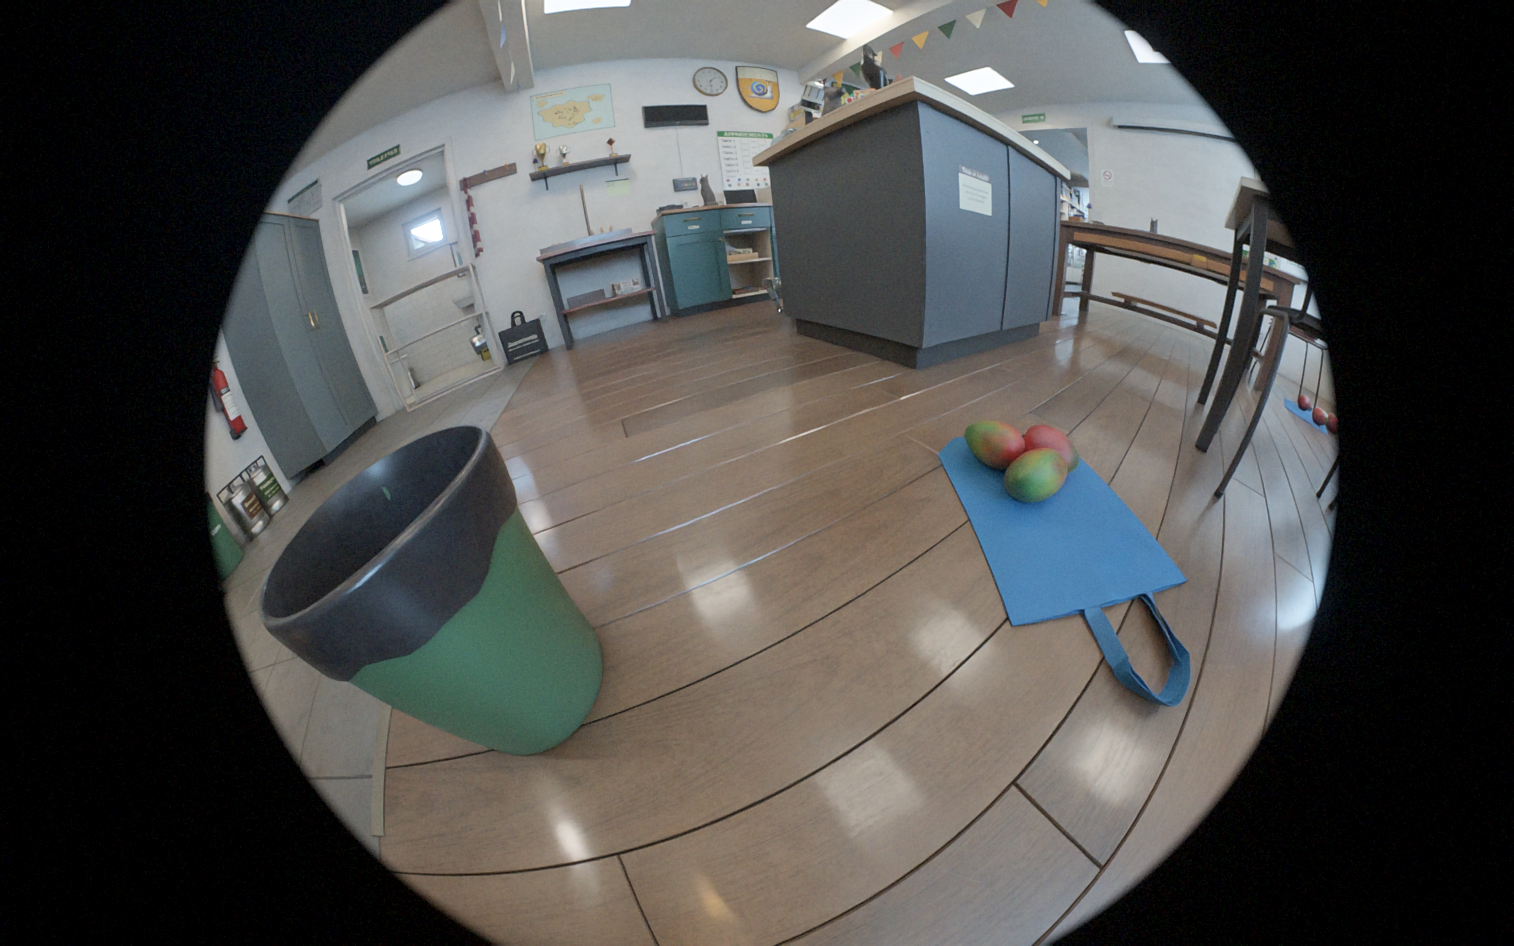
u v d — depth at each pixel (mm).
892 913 113
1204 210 1173
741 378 1148
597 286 2554
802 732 276
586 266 2427
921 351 1049
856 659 339
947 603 378
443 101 1039
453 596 157
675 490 647
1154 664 218
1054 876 93
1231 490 371
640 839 183
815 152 969
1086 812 131
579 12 836
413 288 1604
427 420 1461
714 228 2384
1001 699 262
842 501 570
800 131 913
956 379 987
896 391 935
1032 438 518
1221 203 960
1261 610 168
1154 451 545
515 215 1920
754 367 1238
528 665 221
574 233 2241
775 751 262
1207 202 1097
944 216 796
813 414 858
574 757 248
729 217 2389
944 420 768
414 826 118
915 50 1626
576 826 184
